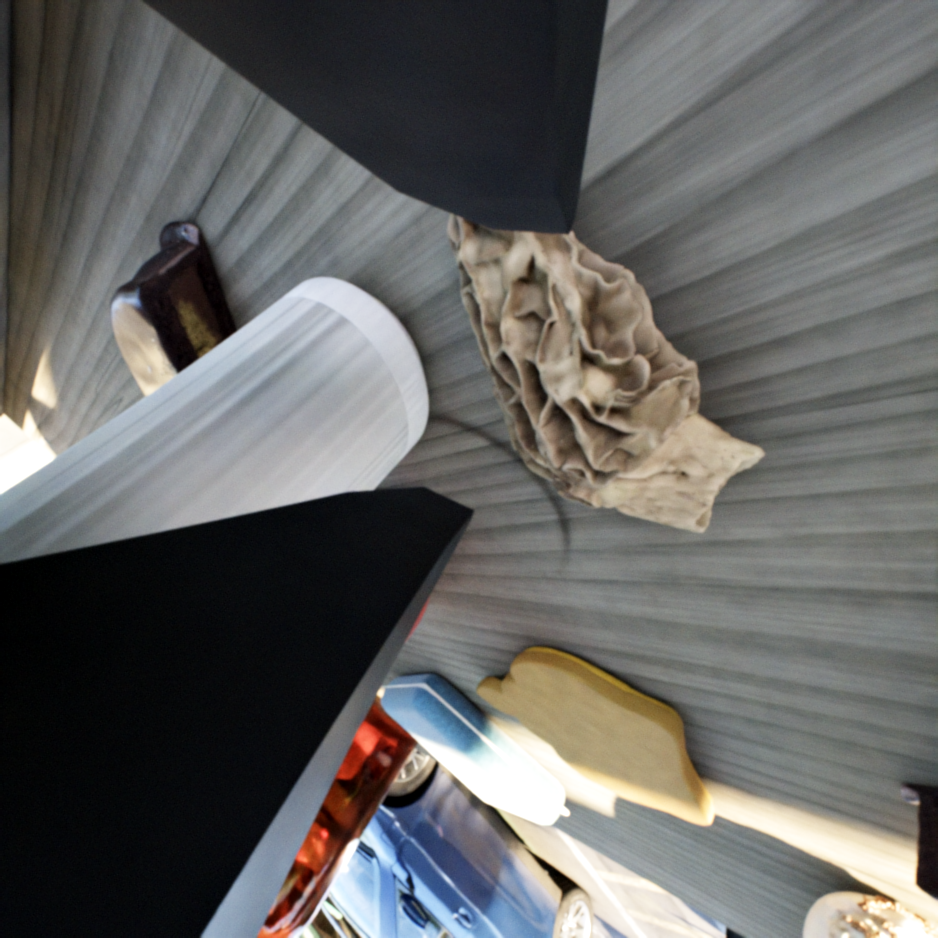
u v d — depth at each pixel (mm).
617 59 67
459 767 292
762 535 100
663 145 70
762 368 80
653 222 75
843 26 57
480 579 173
